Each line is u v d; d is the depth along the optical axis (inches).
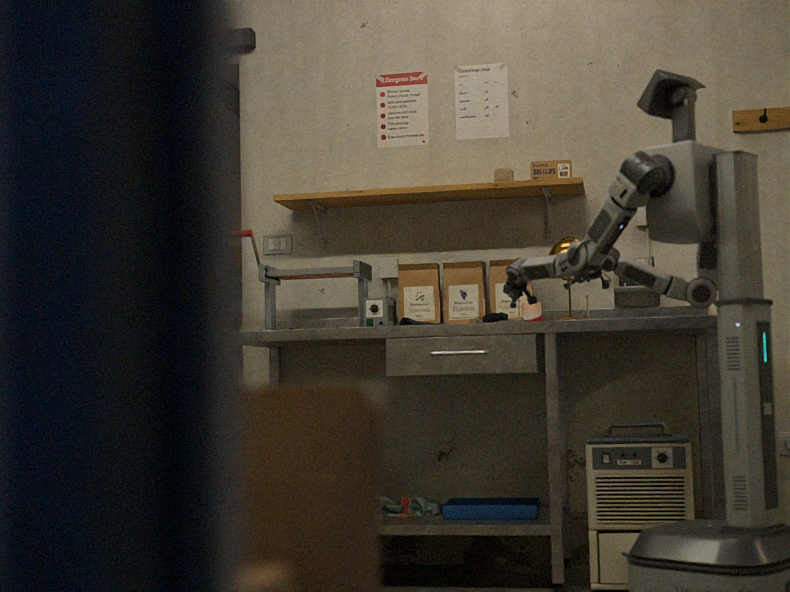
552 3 174.36
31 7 14.23
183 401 15.61
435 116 176.76
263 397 51.49
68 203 13.93
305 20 182.18
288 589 40.96
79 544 13.58
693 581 121.58
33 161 14.07
